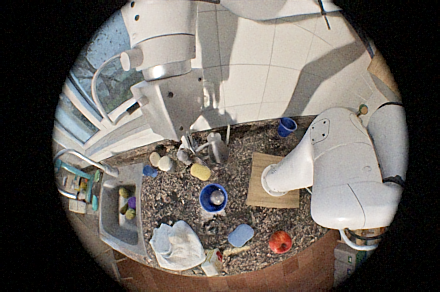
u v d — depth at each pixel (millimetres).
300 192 300
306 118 457
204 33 119
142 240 186
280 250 158
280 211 274
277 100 343
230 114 369
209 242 227
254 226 255
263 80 260
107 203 268
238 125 415
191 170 338
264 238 228
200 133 400
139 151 386
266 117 426
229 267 171
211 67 201
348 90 276
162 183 335
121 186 418
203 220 269
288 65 212
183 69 76
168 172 347
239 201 303
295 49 160
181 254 189
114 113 227
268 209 282
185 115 118
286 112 417
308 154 130
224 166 373
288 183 188
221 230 252
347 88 264
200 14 74
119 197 394
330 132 77
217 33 125
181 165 378
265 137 439
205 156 364
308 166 136
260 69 225
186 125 129
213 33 123
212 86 220
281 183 216
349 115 61
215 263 135
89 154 224
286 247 161
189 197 311
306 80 260
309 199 280
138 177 338
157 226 239
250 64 209
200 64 187
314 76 239
